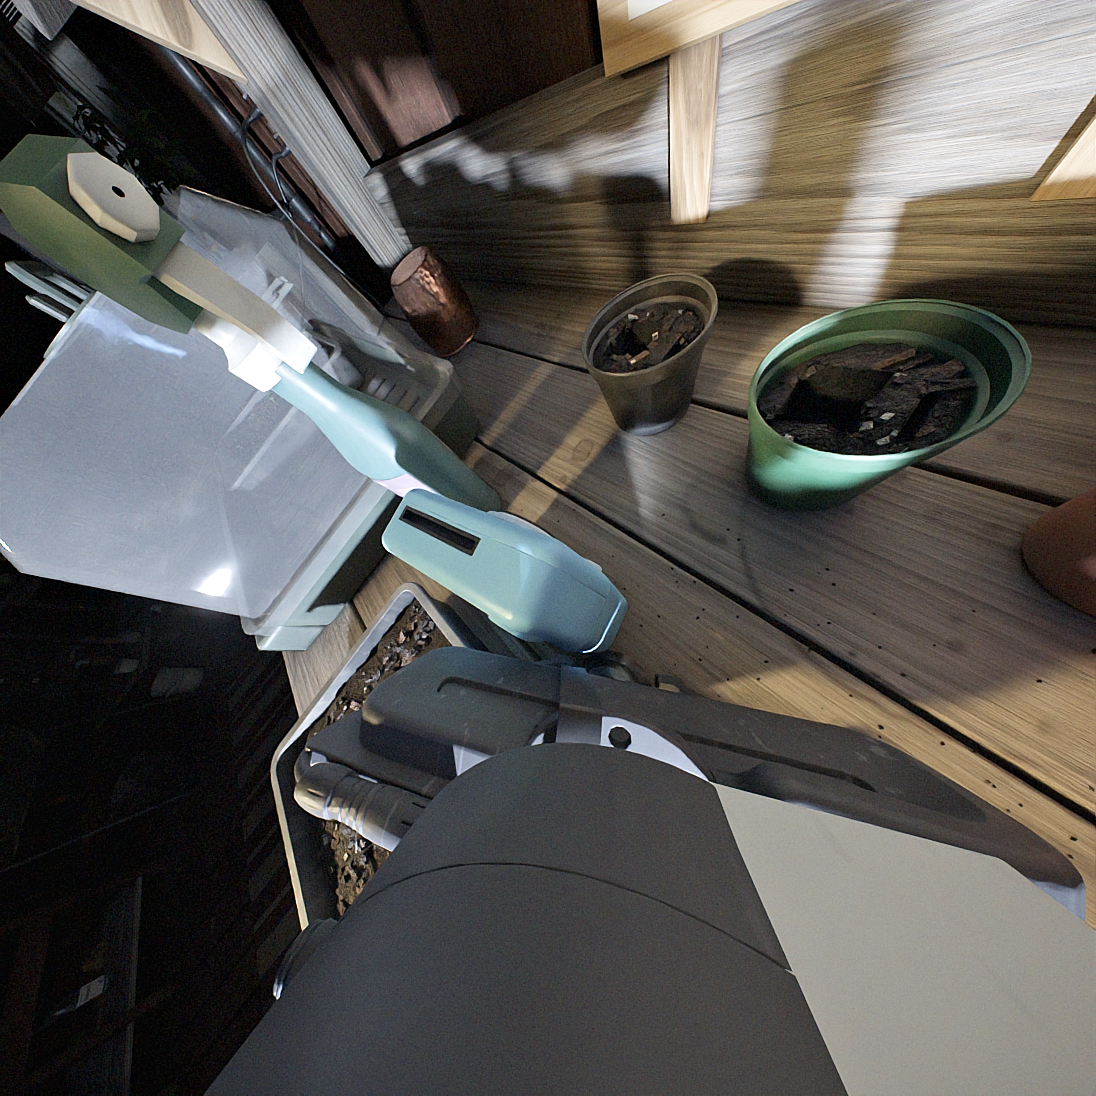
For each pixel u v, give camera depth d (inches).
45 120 158.53
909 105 5.49
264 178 31.88
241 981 47.03
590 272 12.85
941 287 6.96
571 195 10.74
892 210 6.54
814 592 6.70
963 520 6.06
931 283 7.01
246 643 79.84
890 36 5.11
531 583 4.34
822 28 5.43
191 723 78.92
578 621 5.09
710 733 4.00
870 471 4.94
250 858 54.21
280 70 14.47
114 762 75.39
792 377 6.13
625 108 7.98
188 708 81.85
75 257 4.22
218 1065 44.08
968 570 5.81
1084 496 4.80
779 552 7.23
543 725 3.54
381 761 3.58
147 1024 52.18
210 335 5.34
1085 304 5.95
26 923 47.75
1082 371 6.03
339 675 9.40
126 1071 44.10
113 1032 45.46
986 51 4.74
